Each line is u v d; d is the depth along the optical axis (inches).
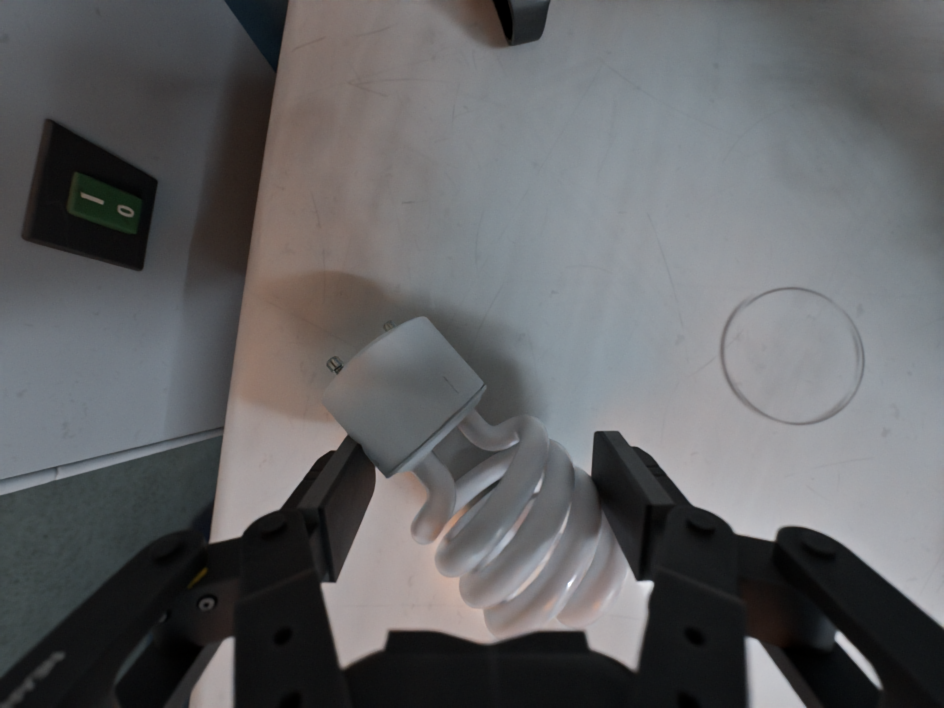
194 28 9.43
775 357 5.76
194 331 10.50
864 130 5.99
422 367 4.12
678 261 5.94
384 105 6.34
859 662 5.36
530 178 6.14
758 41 6.18
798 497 5.58
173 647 2.67
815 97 6.07
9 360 6.32
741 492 5.62
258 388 6.03
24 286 6.45
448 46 6.38
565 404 5.83
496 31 6.37
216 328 11.36
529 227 6.07
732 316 5.84
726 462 5.67
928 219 5.84
